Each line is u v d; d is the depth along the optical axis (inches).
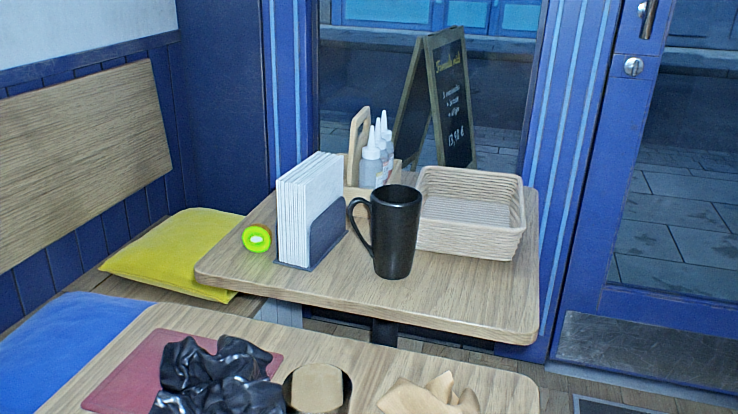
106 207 57.68
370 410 27.77
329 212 40.79
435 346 77.43
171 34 67.20
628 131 60.64
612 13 55.85
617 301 68.92
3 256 46.47
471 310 35.59
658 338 69.35
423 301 36.34
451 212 47.94
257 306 54.48
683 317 67.44
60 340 42.73
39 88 49.57
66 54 52.50
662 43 56.60
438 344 77.84
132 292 55.76
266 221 45.98
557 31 57.64
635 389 70.93
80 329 43.72
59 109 51.14
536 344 73.60
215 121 72.67
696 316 66.95
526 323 34.52
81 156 54.01
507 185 49.17
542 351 73.78
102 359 30.56
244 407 25.86
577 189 63.89
